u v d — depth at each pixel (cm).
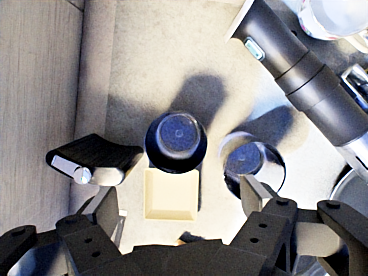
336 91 31.8
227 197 42.4
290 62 32.0
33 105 29.8
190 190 41.8
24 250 9.4
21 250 9.2
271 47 32.2
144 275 7.3
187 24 38.7
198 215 43.0
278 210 10.2
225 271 6.0
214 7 38.3
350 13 36.2
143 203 42.9
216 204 42.6
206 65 39.5
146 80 40.1
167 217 41.4
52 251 10.1
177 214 41.9
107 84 40.4
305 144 40.8
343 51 38.7
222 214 42.9
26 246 9.5
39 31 29.0
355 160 33.3
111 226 13.7
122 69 39.9
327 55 38.8
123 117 41.0
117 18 38.9
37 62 29.4
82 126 41.5
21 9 25.6
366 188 41.4
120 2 38.5
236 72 39.5
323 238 10.0
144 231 43.6
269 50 32.4
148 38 39.2
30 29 27.4
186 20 38.6
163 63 39.6
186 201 42.2
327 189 41.8
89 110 41.1
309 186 41.8
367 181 34.3
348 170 41.3
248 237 7.7
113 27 39.2
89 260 7.2
